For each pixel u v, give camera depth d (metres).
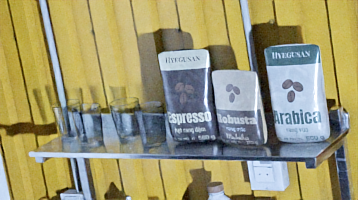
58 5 2.624
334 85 2.335
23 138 2.842
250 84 2.226
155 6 2.506
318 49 2.169
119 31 2.582
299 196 2.463
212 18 2.440
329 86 2.342
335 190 2.411
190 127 2.339
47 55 2.717
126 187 2.685
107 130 2.594
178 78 2.331
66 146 2.514
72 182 2.801
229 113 2.267
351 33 2.257
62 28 2.639
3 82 2.795
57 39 2.657
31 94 2.753
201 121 2.326
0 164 2.601
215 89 2.289
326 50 2.320
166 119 2.519
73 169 2.734
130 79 2.608
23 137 2.841
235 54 2.412
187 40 2.465
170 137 2.443
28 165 2.862
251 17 2.387
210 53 2.470
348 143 2.335
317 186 2.406
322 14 2.300
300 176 2.420
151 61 2.534
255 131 2.241
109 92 2.624
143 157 2.350
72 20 2.638
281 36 2.340
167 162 2.598
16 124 2.831
